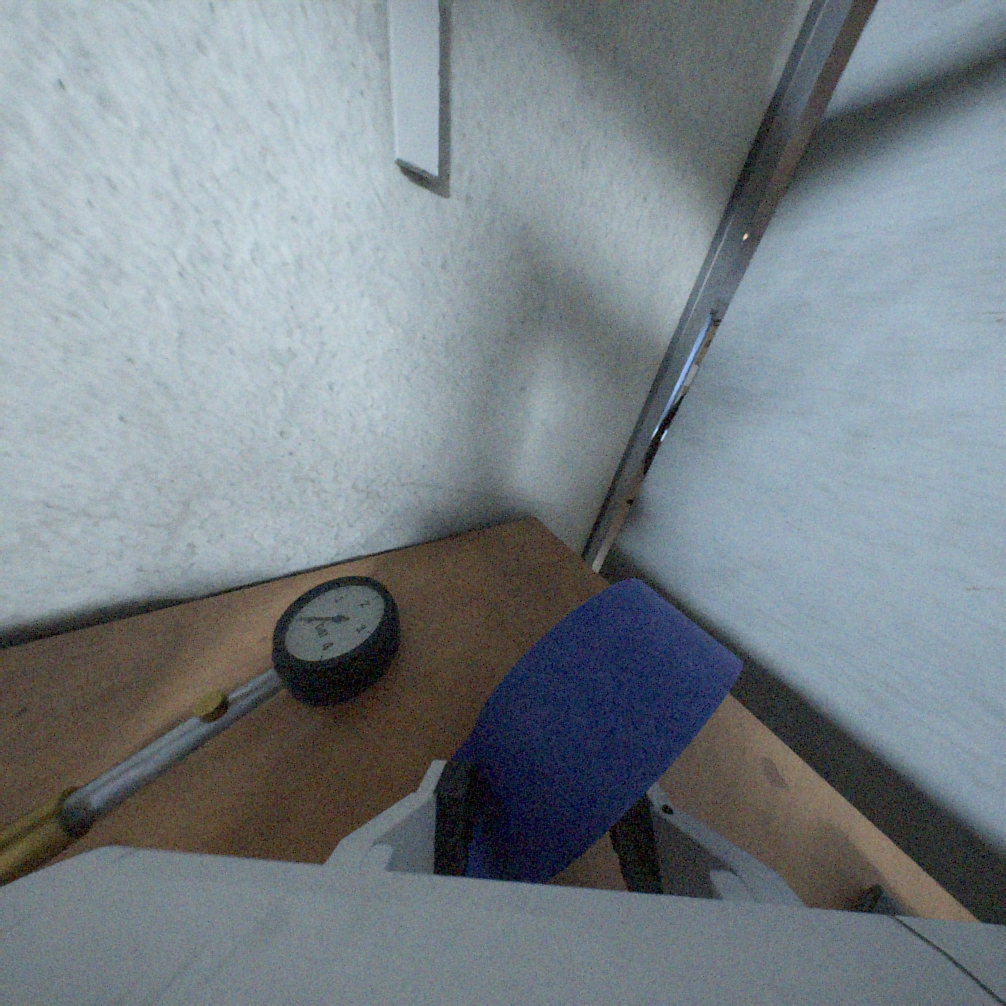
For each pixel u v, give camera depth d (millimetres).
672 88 161
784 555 245
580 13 126
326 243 123
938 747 192
